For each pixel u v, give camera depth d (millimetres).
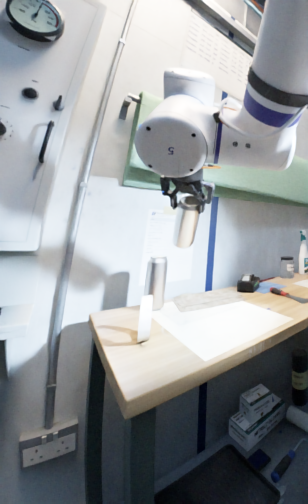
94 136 721
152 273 665
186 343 465
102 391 549
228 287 966
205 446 821
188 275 916
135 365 373
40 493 437
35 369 523
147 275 666
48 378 529
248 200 1240
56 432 492
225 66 1274
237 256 1128
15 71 466
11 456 426
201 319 602
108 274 706
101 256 701
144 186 824
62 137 525
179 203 575
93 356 553
